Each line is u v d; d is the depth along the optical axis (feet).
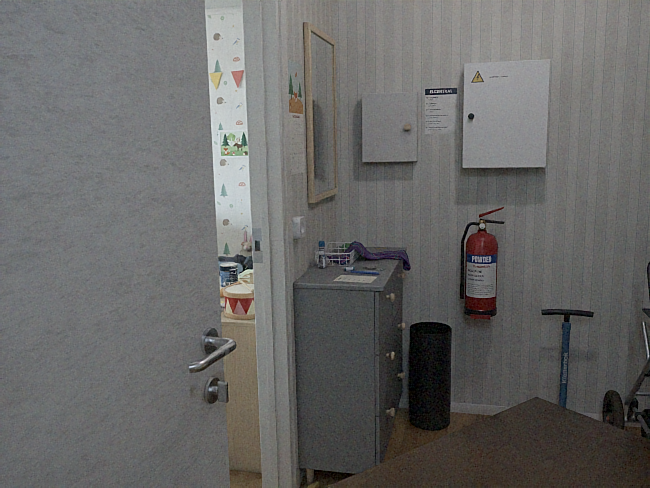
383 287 7.207
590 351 9.407
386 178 9.664
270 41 6.803
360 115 9.585
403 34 9.227
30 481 2.428
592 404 9.540
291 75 7.341
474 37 9.006
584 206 9.064
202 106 3.457
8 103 2.256
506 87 8.611
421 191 9.574
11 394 2.325
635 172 8.826
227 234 17.737
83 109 2.607
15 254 2.314
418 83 9.301
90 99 2.643
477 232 9.140
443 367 9.293
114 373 2.864
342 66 9.518
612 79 8.684
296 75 7.549
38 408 2.450
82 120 2.605
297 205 7.738
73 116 2.556
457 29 9.041
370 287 7.237
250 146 7.068
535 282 9.416
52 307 2.495
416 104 9.120
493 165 8.834
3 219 2.257
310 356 7.582
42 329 2.451
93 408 2.743
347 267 8.053
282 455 7.676
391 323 8.504
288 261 7.298
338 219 9.959
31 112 2.355
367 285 7.253
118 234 2.848
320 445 7.764
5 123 2.248
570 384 9.564
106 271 2.783
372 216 9.821
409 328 10.004
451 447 6.053
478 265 9.017
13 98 2.275
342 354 7.480
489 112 8.720
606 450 5.938
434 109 9.308
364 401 7.521
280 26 6.834
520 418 6.645
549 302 9.420
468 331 9.789
